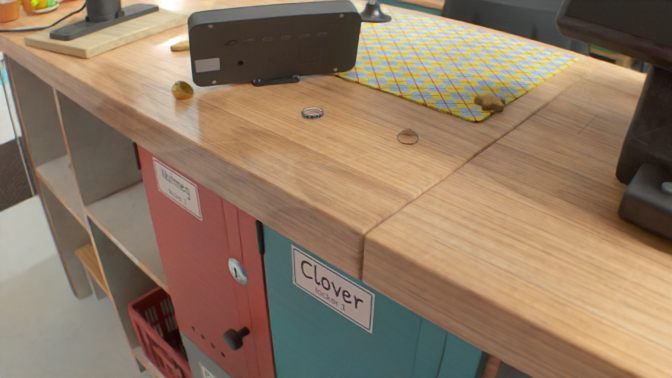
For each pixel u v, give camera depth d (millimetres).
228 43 542
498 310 301
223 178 453
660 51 345
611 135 502
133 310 1150
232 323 671
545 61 691
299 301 529
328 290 484
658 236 354
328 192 399
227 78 574
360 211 379
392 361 463
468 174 426
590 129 511
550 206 388
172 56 683
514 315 294
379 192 401
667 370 247
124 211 1026
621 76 672
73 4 1066
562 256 336
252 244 547
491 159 449
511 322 297
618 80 655
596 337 273
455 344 398
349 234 366
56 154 1329
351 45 588
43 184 1325
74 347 1381
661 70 388
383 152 455
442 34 779
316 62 593
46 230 1859
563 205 389
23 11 1060
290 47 567
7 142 2502
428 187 410
